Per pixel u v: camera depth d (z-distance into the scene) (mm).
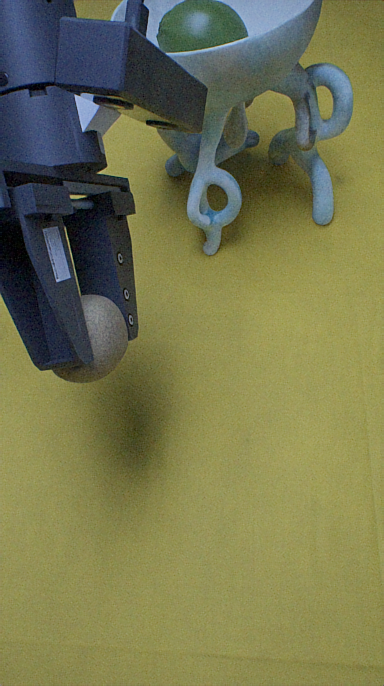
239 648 407
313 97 508
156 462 475
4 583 430
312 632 411
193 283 567
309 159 569
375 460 474
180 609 420
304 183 633
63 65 243
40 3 285
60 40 241
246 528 448
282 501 458
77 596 425
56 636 412
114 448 482
